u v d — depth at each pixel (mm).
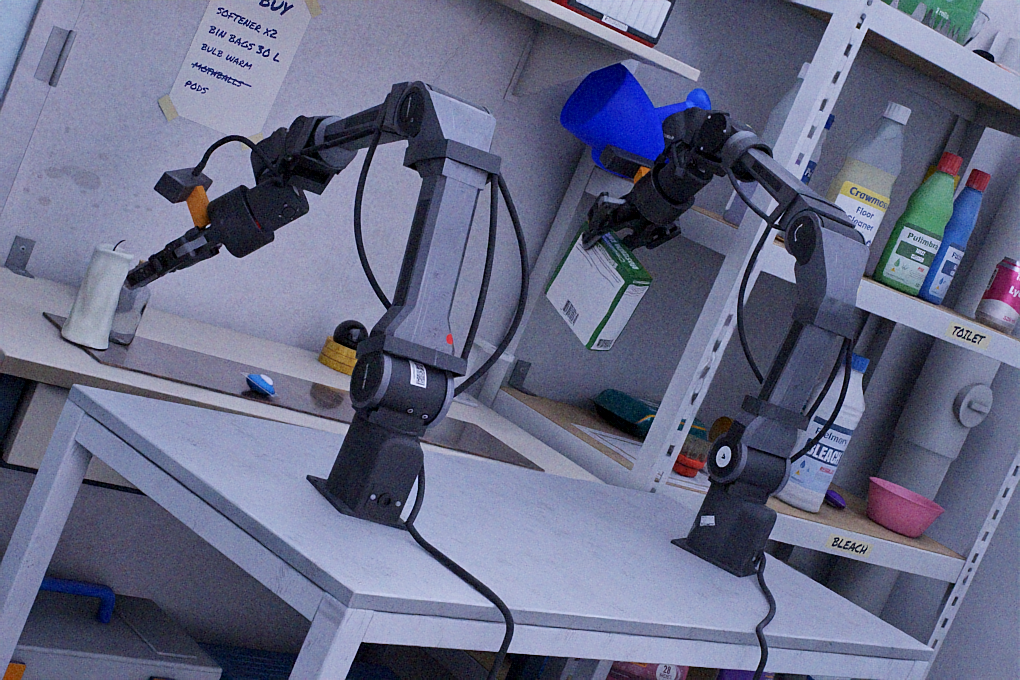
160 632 2376
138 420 1802
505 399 2863
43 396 2010
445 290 1825
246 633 2830
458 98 1894
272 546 1616
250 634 2835
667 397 2610
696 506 2680
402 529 1804
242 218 2139
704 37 2936
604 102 2698
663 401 2614
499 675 2751
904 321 2798
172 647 2342
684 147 2527
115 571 2659
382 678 2720
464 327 2864
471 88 2720
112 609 2333
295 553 1597
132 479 1756
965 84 3083
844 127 3180
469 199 1840
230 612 2799
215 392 2177
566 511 2203
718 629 1940
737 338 3209
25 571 1847
